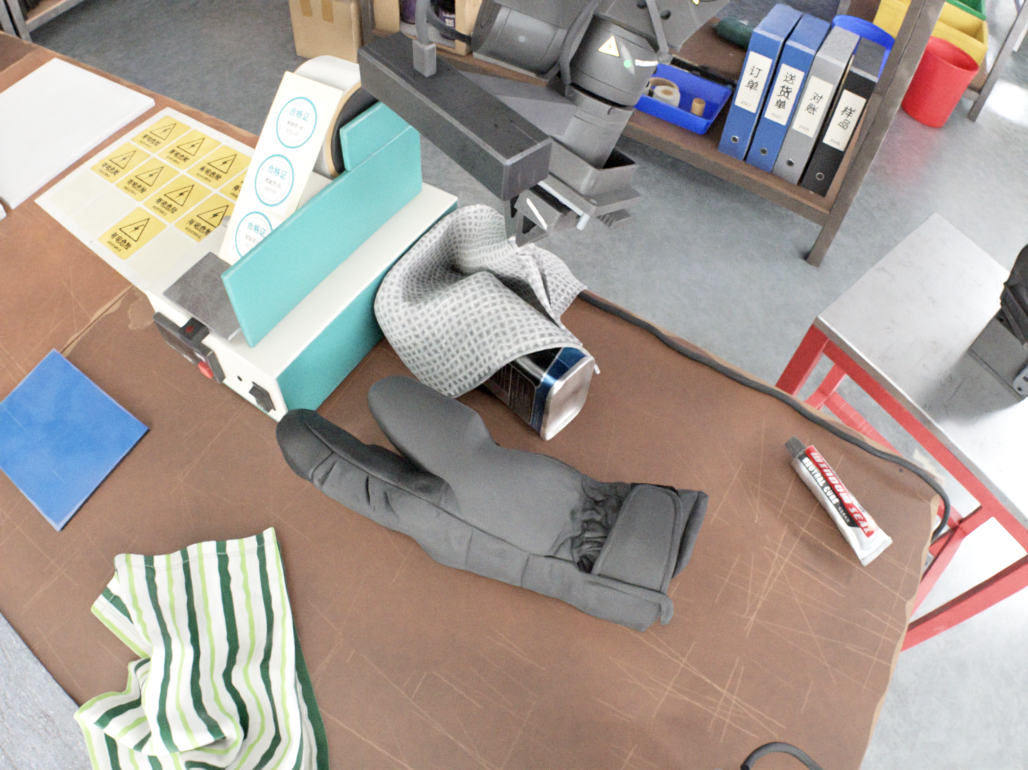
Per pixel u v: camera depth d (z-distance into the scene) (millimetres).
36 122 725
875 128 1363
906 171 2054
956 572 1226
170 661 364
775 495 492
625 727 391
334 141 437
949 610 750
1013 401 684
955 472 662
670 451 511
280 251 426
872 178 2002
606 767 376
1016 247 1883
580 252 1691
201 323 446
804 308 1632
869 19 2515
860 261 1756
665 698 403
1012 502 606
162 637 369
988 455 638
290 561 442
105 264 593
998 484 617
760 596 445
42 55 857
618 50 362
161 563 429
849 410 1209
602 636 426
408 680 402
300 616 421
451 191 1802
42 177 658
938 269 806
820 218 1617
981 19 2444
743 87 1525
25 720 350
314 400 498
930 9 1102
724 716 396
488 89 327
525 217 441
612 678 410
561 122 387
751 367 1512
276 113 440
